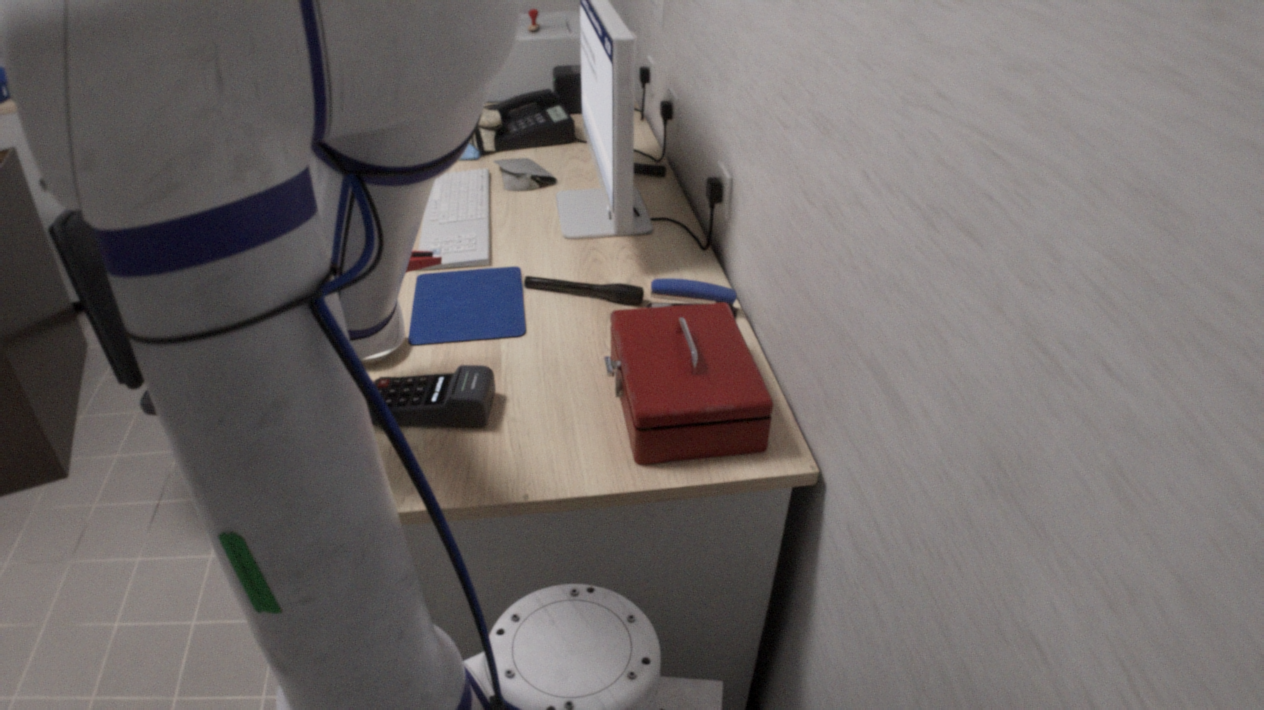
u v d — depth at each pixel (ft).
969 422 2.234
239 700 5.035
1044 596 1.877
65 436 6.949
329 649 1.664
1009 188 1.913
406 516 3.256
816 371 3.496
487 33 1.382
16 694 4.865
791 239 3.664
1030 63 1.736
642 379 3.487
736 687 4.480
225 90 1.170
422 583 3.566
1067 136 1.645
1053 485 1.832
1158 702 1.431
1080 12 1.516
